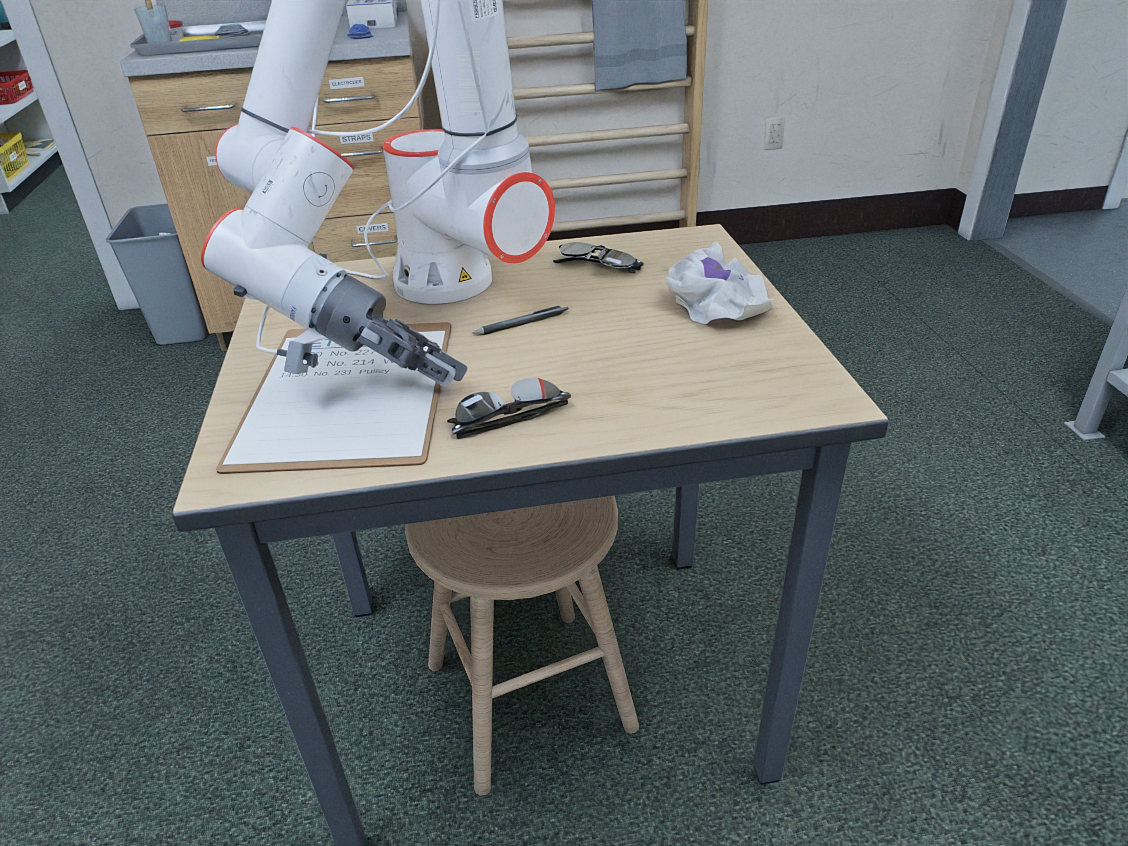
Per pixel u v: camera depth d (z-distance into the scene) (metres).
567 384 1.004
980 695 1.499
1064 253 3.036
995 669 1.544
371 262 1.324
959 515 1.895
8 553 1.902
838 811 1.330
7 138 4.324
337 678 1.582
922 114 3.023
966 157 3.124
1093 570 1.740
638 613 1.689
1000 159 2.978
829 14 2.767
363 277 1.278
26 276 3.199
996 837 1.285
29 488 2.099
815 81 2.888
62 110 2.531
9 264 3.303
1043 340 2.526
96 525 1.973
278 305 0.907
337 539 1.577
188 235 2.355
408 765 1.425
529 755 1.433
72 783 1.417
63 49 2.452
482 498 0.933
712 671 1.565
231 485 0.865
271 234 0.892
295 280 0.891
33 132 4.356
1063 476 1.995
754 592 1.725
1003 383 2.338
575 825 1.328
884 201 3.192
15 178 3.847
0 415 2.386
